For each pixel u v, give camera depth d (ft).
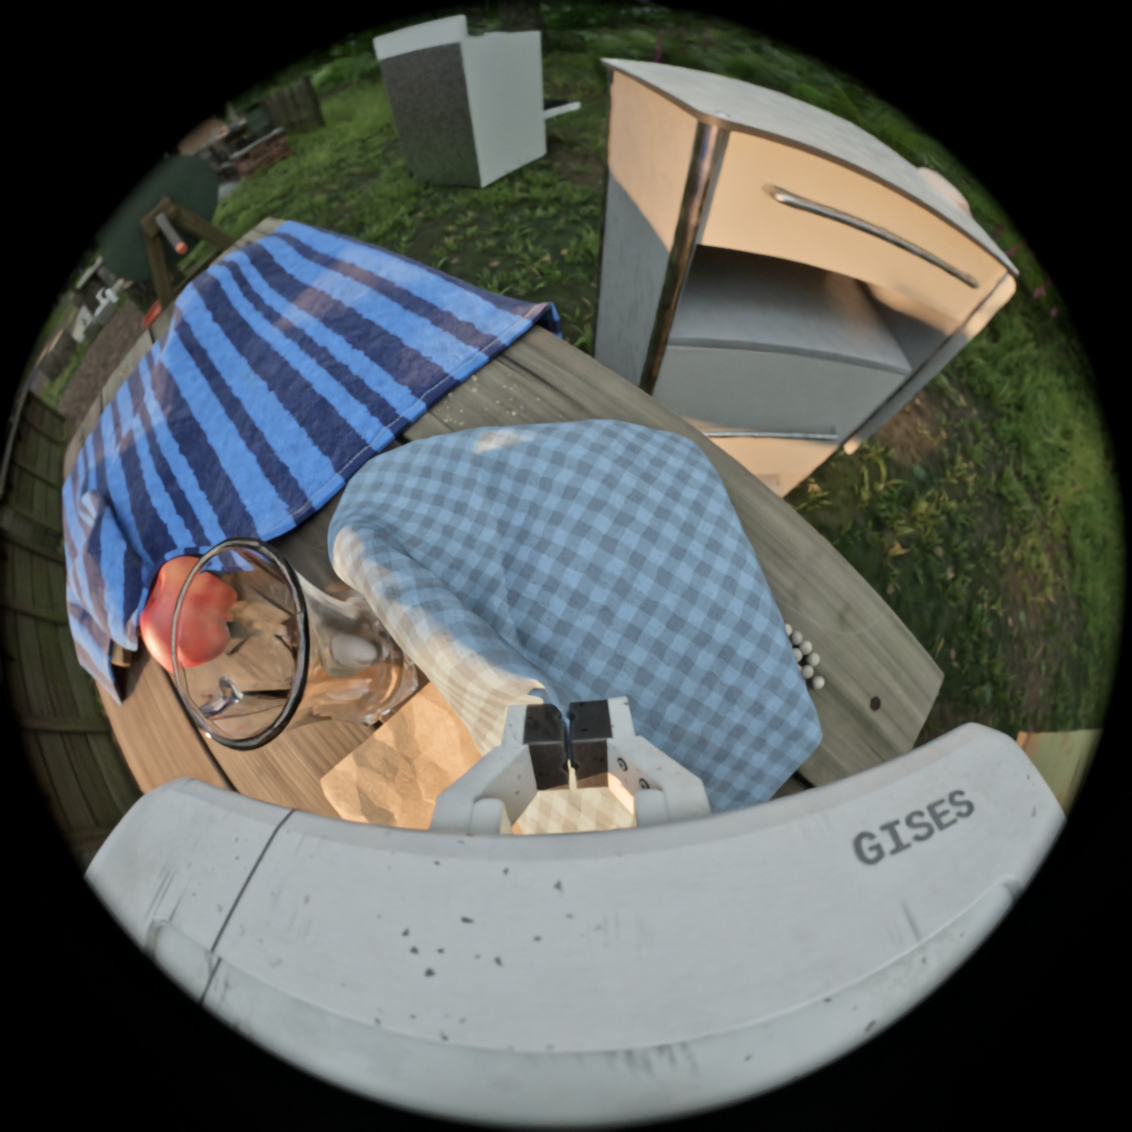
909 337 1.288
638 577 0.568
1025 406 3.665
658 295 1.271
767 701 0.540
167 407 0.707
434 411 0.761
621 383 0.771
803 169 0.578
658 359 1.436
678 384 1.627
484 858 0.171
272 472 0.721
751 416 1.876
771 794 0.550
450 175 4.529
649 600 0.566
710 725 0.553
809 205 0.643
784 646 0.543
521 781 0.287
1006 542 3.173
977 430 3.586
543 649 0.584
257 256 0.860
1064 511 3.304
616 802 0.373
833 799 0.169
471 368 0.764
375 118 6.509
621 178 1.306
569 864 0.165
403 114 3.280
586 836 0.184
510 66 2.696
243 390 0.786
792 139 0.459
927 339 1.171
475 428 0.694
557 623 0.581
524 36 2.174
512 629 0.594
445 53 2.034
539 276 3.998
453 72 2.412
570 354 0.791
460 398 0.767
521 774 0.286
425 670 0.455
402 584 0.455
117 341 4.721
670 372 1.546
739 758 0.553
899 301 1.257
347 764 0.593
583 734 0.297
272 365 0.800
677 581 0.564
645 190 1.084
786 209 0.733
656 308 1.327
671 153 0.773
